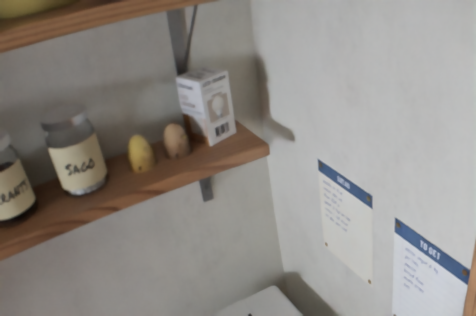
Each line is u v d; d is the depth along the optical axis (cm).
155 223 85.7
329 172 78.4
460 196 57.0
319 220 89.0
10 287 69.8
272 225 106.6
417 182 62.1
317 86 70.9
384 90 59.4
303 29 67.5
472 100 49.3
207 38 74.8
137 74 69.6
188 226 91.3
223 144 77.3
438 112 53.9
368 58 59.1
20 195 56.4
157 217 85.4
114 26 63.1
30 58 56.6
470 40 46.0
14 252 55.6
